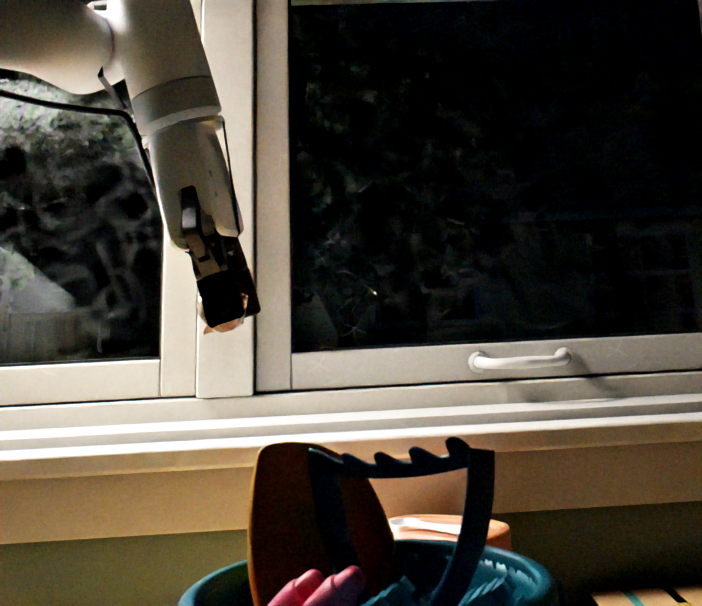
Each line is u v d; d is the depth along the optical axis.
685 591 0.928
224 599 0.527
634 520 0.982
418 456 0.497
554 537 0.974
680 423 0.973
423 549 0.576
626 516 0.983
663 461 0.987
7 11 0.838
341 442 0.950
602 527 0.979
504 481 0.973
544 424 0.974
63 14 0.839
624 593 0.930
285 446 0.547
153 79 0.869
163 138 0.846
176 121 0.893
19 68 0.836
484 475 0.481
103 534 0.939
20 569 0.938
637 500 0.976
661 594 0.922
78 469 0.929
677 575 0.971
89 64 0.872
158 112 0.862
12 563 0.939
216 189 0.840
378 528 0.567
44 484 0.948
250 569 0.526
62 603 0.932
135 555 0.947
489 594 0.484
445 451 0.953
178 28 0.890
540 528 0.975
